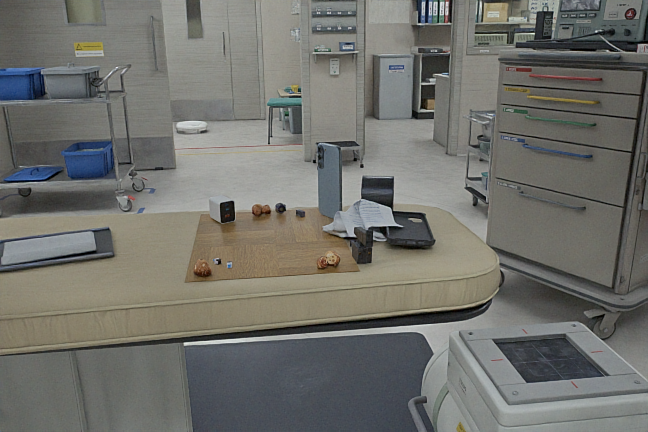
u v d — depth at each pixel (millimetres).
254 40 8226
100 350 1479
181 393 1532
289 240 1080
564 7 2373
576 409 1104
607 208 2300
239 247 1049
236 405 2003
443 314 955
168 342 901
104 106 5286
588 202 2361
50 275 946
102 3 5025
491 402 1136
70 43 5092
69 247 1012
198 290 883
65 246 1014
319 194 1217
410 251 1022
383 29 8379
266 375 2174
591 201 2350
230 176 5225
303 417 1935
